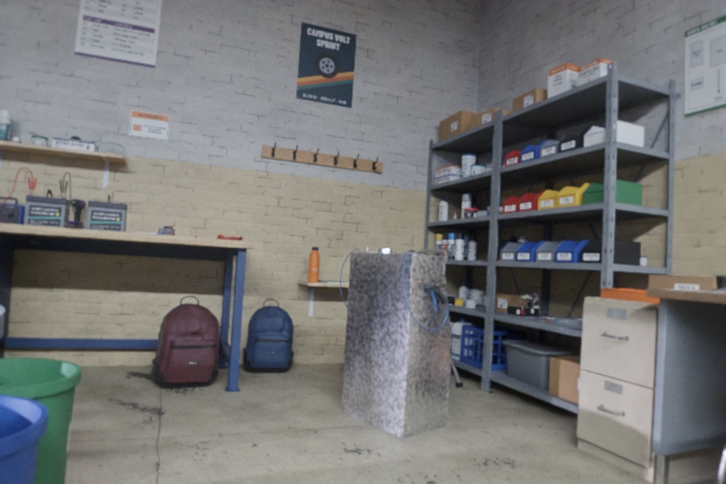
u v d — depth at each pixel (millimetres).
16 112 3020
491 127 3421
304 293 3679
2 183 2985
